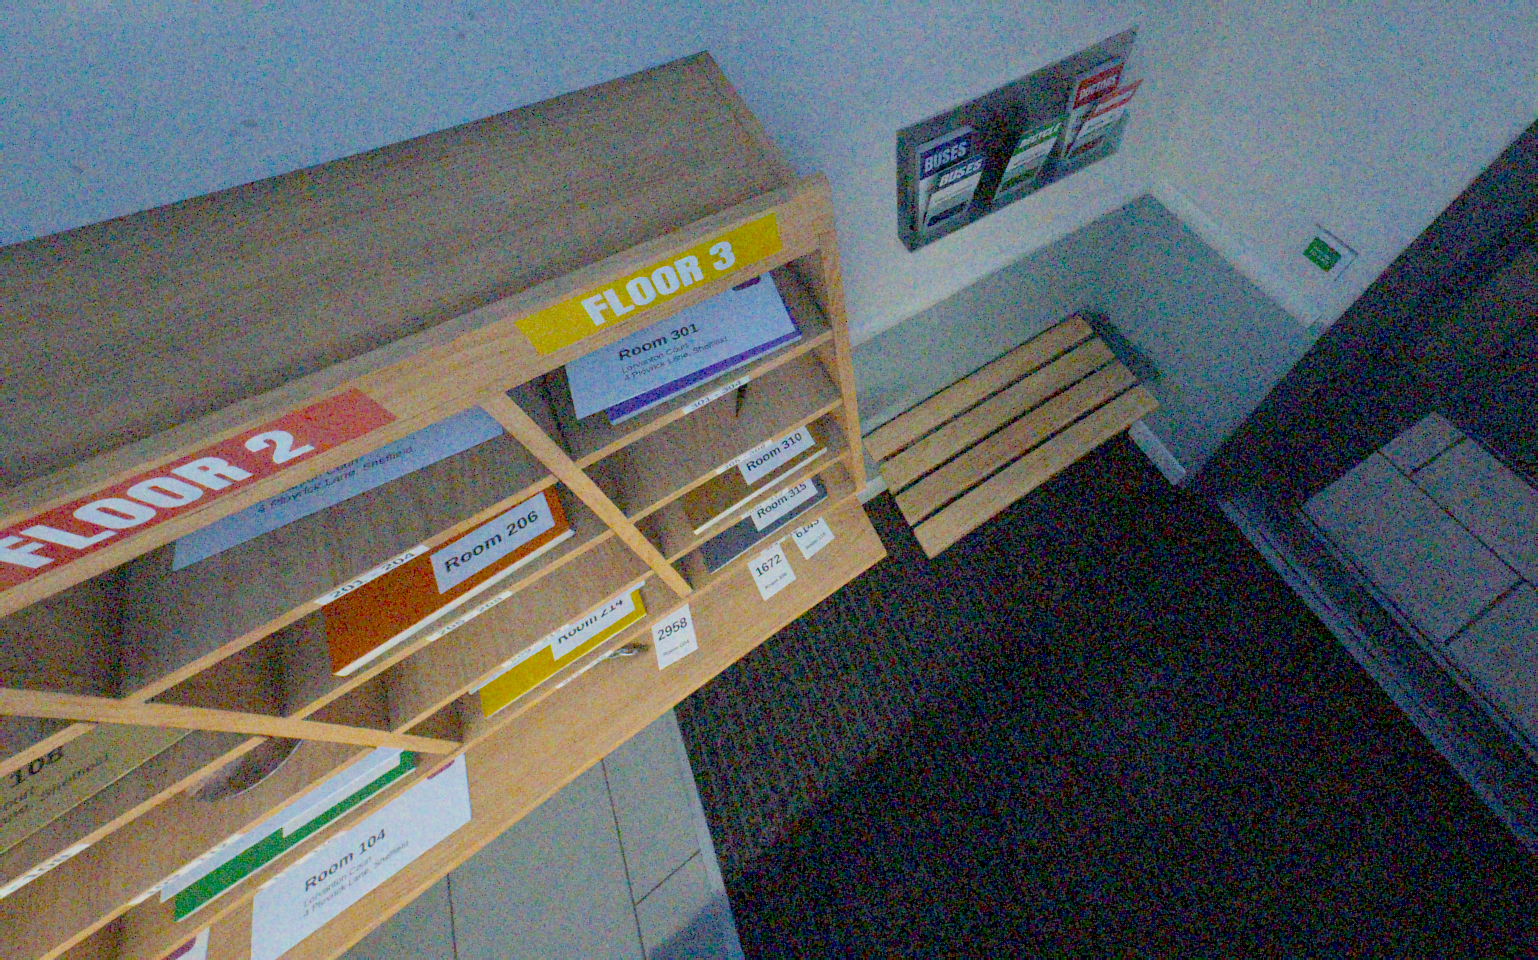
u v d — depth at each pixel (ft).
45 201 2.074
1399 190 4.076
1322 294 4.791
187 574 2.154
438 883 5.721
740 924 5.551
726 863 5.720
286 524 2.221
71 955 2.921
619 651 4.047
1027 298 5.992
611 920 5.578
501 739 3.865
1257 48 4.419
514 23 2.286
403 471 2.296
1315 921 5.653
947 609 6.660
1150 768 6.066
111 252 2.092
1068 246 5.703
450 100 2.350
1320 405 5.560
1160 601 6.749
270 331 1.951
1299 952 5.565
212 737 2.425
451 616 2.582
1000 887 5.660
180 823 2.777
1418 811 6.037
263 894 3.599
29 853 2.306
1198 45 4.611
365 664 2.512
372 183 2.252
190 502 1.665
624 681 3.986
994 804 5.909
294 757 2.859
